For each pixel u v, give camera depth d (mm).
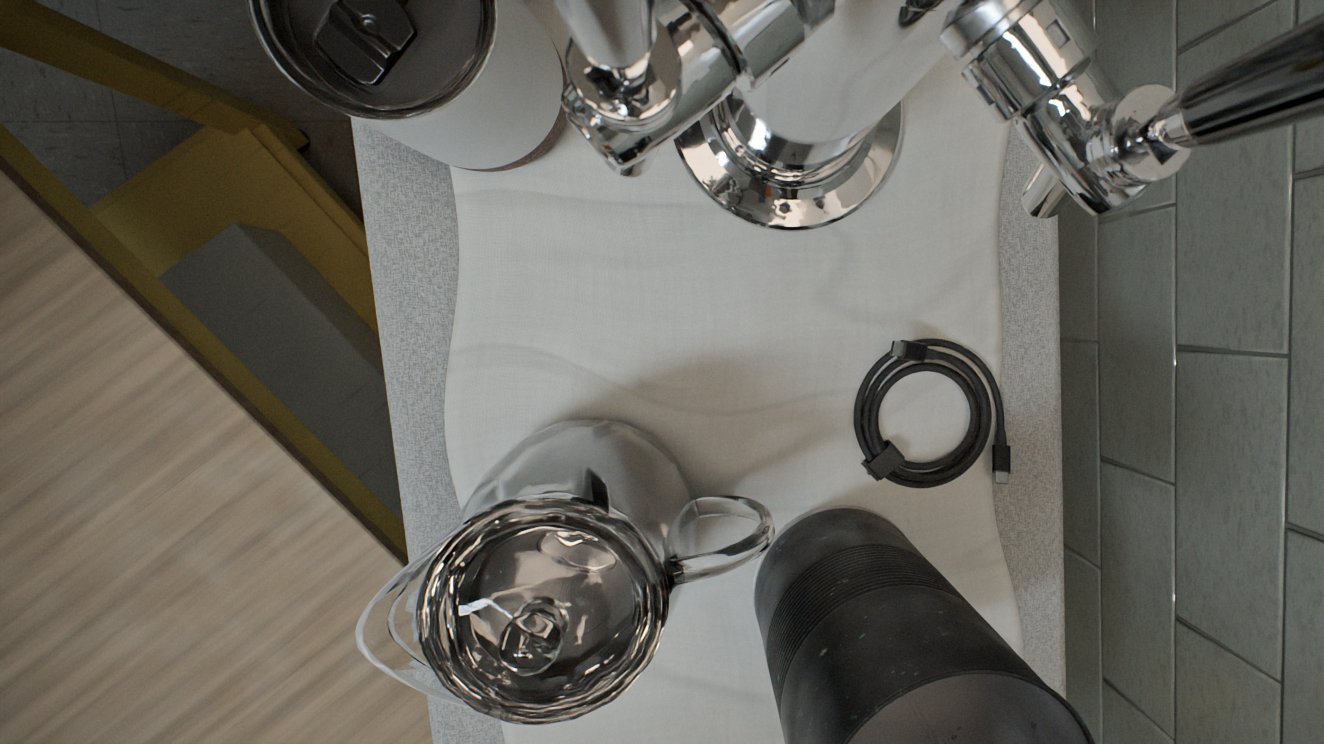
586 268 380
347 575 533
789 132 290
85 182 1054
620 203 380
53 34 660
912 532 433
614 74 134
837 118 261
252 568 520
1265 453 444
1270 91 129
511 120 303
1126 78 554
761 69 171
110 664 508
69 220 493
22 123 1032
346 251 1000
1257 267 439
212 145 955
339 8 254
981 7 175
